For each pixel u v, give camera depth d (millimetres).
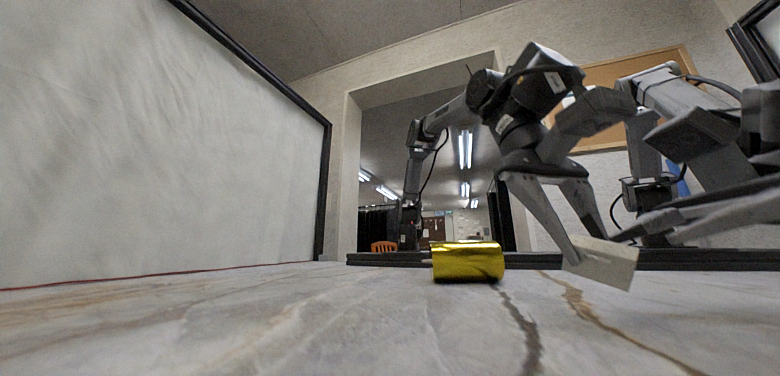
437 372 105
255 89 673
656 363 103
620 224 769
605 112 156
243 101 637
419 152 610
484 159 3457
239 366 109
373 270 540
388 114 2234
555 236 179
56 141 309
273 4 1150
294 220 793
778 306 173
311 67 1603
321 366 111
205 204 518
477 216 8185
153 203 413
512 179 207
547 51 217
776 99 158
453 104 393
